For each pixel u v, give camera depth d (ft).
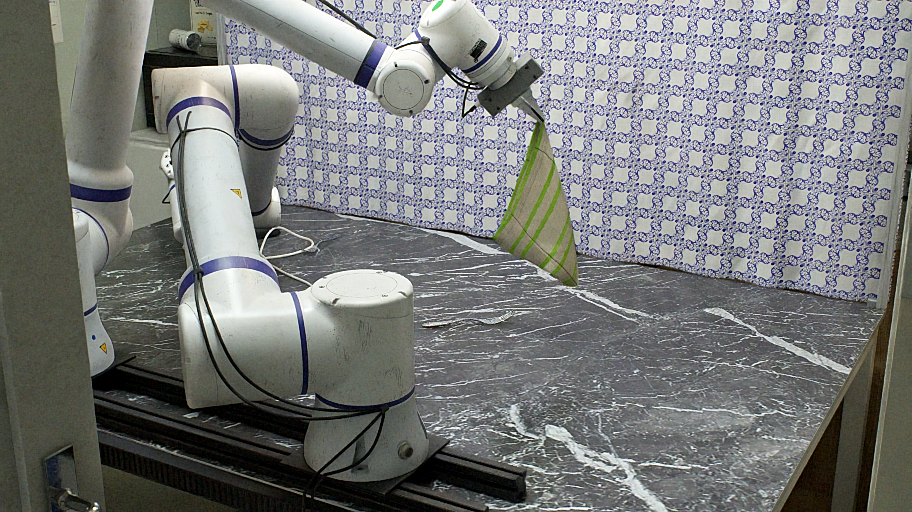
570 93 9.280
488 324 8.078
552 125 9.440
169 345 7.734
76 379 4.186
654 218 9.214
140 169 12.303
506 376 7.260
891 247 8.208
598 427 6.593
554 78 9.312
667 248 9.249
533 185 7.396
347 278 5.813
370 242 9.885
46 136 3.890
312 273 9.122
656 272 9.145
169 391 6.906
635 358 7.528
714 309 8.372
